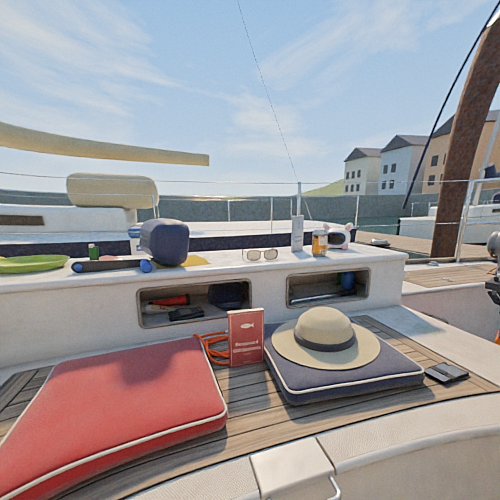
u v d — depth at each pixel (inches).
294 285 61.73
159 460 22.03
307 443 23.28
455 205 212.59
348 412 26.55
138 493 20.20
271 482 20.25
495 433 25.92
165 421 23.03
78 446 21.24
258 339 33.65
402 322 46.05
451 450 25.53
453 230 216.56
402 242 337.86
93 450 21.05
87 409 24.47
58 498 20.59
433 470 25.31
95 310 37.23
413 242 336.83
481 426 25.89
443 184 215.81
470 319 69.70
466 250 278.17
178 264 41.04
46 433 22.56
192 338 36.54
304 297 51.09
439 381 31.00
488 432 25.75
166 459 22.08
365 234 427.30
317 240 47.92
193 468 21.30
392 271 51.60
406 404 27.71
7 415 28.08
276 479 20.44
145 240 41.44
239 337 32.93
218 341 39.86
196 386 26.93
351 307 50.48
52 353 36.83
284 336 35.82
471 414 27.00
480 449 26.47
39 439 22.16
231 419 25.75
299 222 53.88
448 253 220.66
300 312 47.33
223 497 19.35
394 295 52.98
